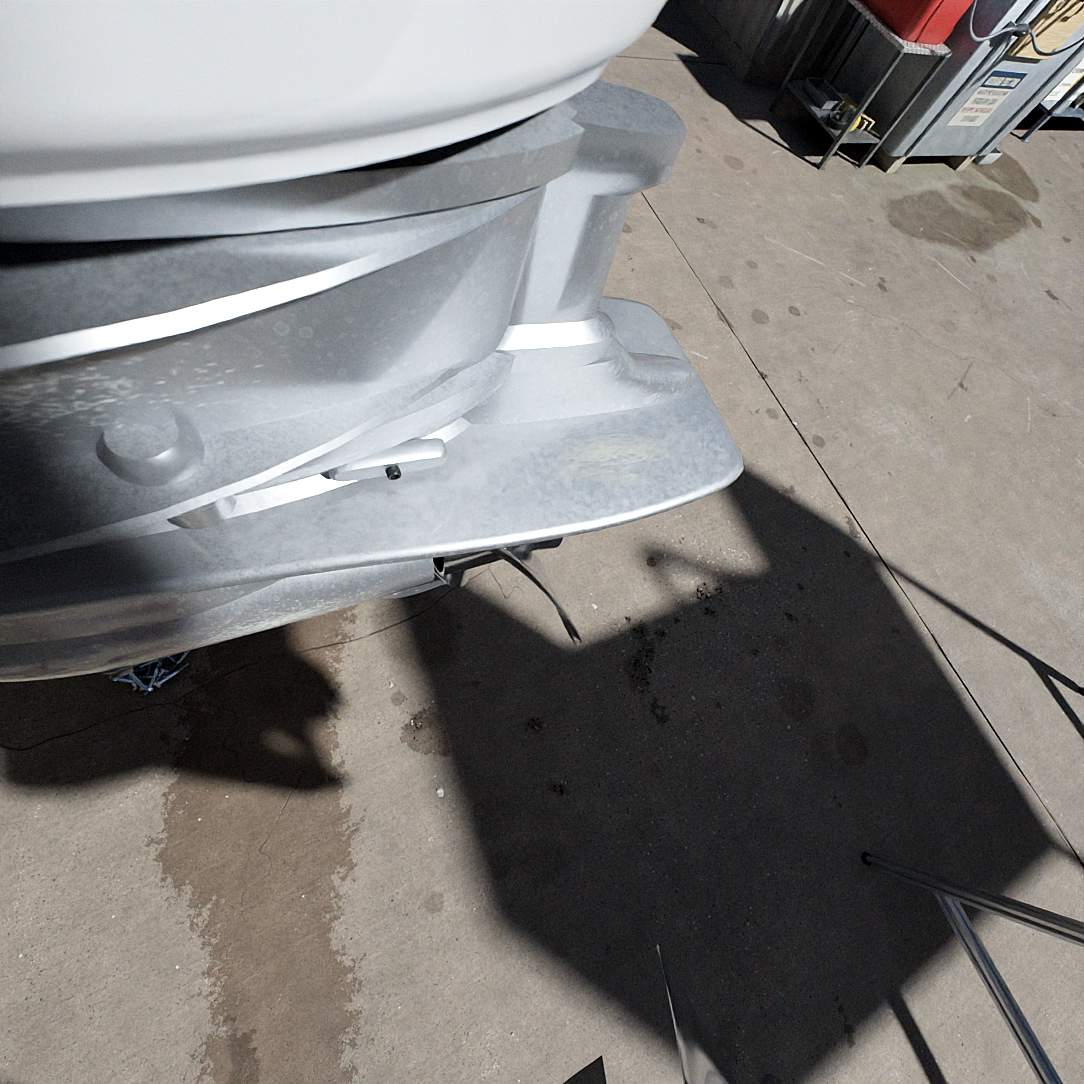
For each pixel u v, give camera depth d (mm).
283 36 64
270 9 61
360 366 203
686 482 377
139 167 75
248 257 124
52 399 150
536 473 336
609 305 443
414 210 146
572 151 177
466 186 151
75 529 166
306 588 436
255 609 423
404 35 75
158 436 174
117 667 407
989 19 2270
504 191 164
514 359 283
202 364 162
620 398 375
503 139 152
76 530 166
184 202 111
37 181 71
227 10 58
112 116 63
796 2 2677
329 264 133
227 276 120
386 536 283
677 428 401
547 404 344
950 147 2920
